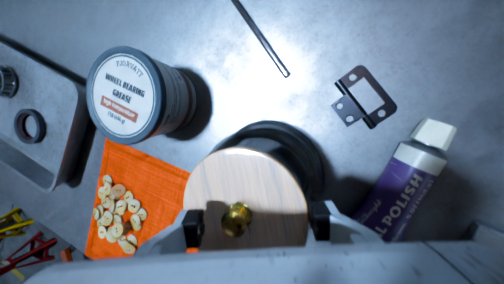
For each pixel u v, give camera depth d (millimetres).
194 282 81
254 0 264
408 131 227
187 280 82
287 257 88
